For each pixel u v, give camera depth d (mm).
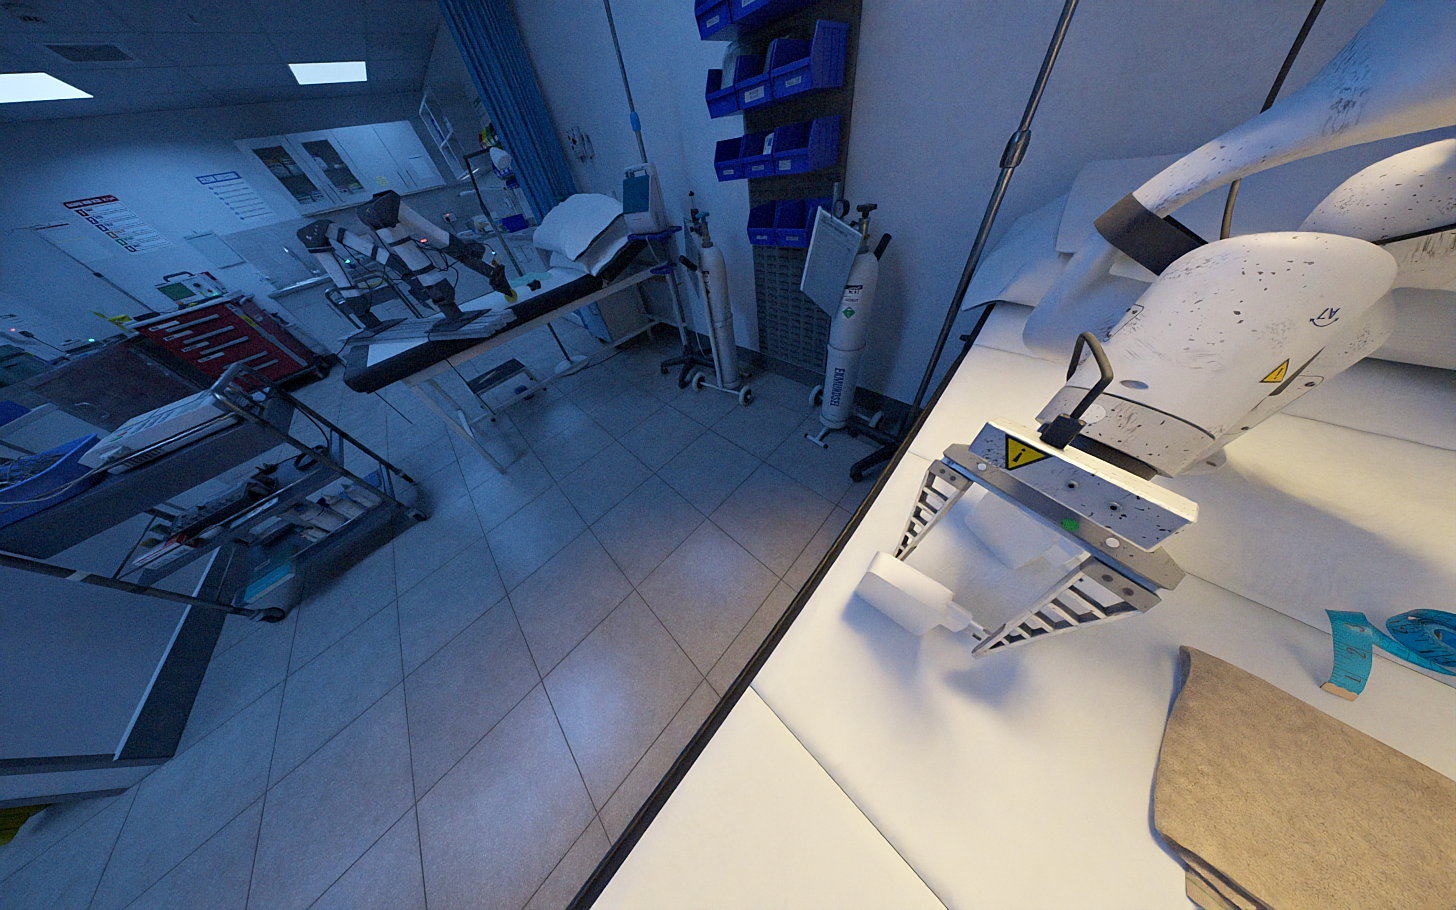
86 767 771
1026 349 562
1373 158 382
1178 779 190
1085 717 225
